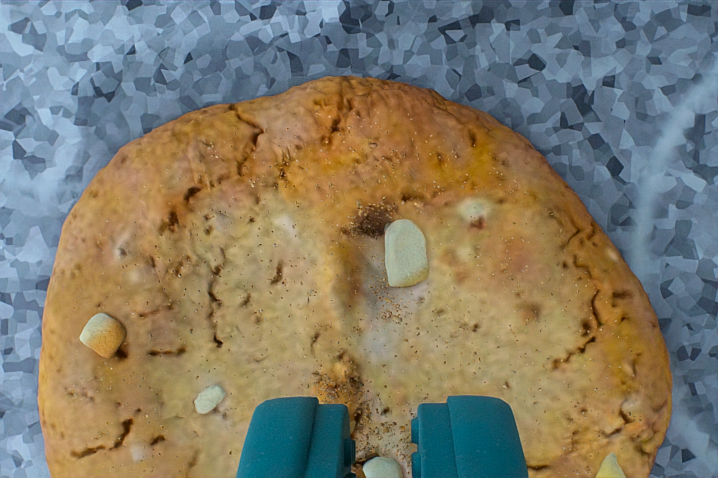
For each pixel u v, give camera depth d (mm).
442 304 139
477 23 151
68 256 140
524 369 138
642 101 149
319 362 138
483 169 138
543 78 150
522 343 138
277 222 140
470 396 112
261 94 151
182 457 137
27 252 149
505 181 137
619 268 139
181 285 138
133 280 138
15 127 151
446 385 138
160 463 136
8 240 149
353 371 136
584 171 148
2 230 149
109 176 141
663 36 150
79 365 137
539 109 149
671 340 146
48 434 138
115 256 138
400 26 151
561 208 139
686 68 150
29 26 152
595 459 135
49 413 138
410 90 142
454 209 137
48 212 149
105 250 139
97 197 141
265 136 140
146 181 139
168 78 151
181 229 139
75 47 152
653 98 149
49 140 151
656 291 147
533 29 151
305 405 109
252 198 140
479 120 141
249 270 140
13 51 152
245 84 151
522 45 150
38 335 148
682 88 149
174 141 141
